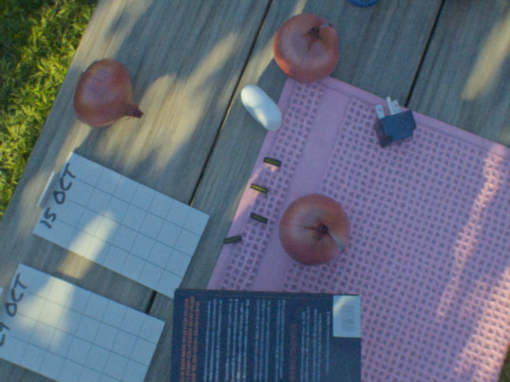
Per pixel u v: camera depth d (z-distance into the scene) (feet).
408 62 2.491
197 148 2.432
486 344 2.327
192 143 2.435
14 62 5.318
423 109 2.465
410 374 2.316
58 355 2.307
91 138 2.433
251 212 2.392
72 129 2.437
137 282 2.358
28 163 2.416
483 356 2.321
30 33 5.298
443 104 2.469
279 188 2.406
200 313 2.060
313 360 2.026
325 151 2.429
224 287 2.351
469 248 2.383
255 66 2.481
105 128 2.439
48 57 5.319
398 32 2.508
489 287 2.362
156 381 2.309
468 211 2.403
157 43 2.489
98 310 2.331
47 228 2.371
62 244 2.363
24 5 5.356
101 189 2.394
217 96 2.462
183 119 2.448
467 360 2.323
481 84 2.482
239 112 2.454
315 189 2.408
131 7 2.509
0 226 2.381
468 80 2.484
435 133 2.444
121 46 2.486
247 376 2.023
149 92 2.461
